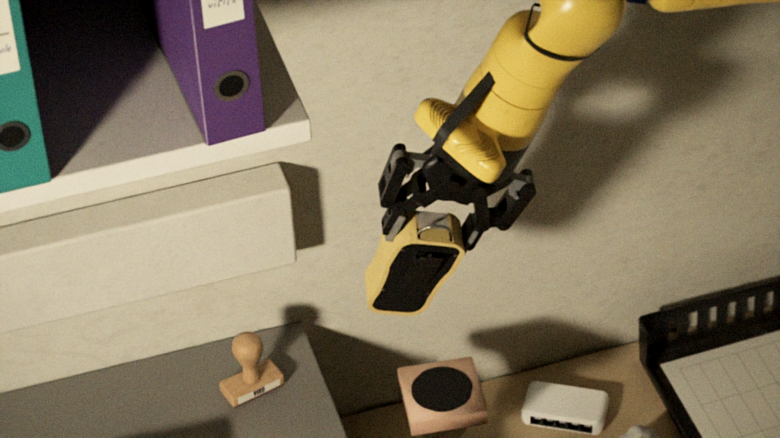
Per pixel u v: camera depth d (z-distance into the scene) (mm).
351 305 2304
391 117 2154
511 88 1813
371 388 2395
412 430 2188
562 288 2385
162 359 2256
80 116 1760
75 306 2125
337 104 2123
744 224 2408
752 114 2302
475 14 2103
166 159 1724
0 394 2227
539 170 2261
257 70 1691
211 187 2118
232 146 1736
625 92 2227
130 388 2227
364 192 2207
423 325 2356
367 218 2231
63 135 1742
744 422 2362
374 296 2031
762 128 2320
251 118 1719
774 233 2433
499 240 2308
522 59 1789
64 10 1871
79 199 2102
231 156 1742
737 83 2266
